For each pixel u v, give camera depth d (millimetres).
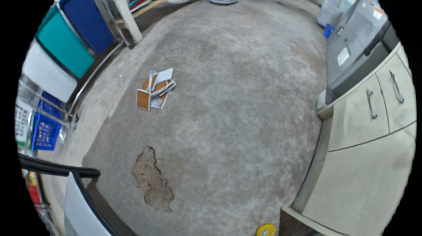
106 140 525
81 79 728
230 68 652
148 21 947
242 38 753
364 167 138
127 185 452
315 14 1258
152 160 501
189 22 855
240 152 508
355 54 308
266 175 472
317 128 532
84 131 542
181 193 452
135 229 370
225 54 691
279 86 614
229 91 602
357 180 143
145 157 506
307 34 856
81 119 573
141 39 790
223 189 459
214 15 897
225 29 796
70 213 160
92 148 506
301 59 700
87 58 464
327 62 684
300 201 387
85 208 198
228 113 565
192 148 516
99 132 540
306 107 572
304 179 452
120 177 463
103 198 410
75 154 483
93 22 334
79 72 453
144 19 988
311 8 1426
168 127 547
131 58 727
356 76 372
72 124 561
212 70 648
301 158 487
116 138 529
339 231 96
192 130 541
